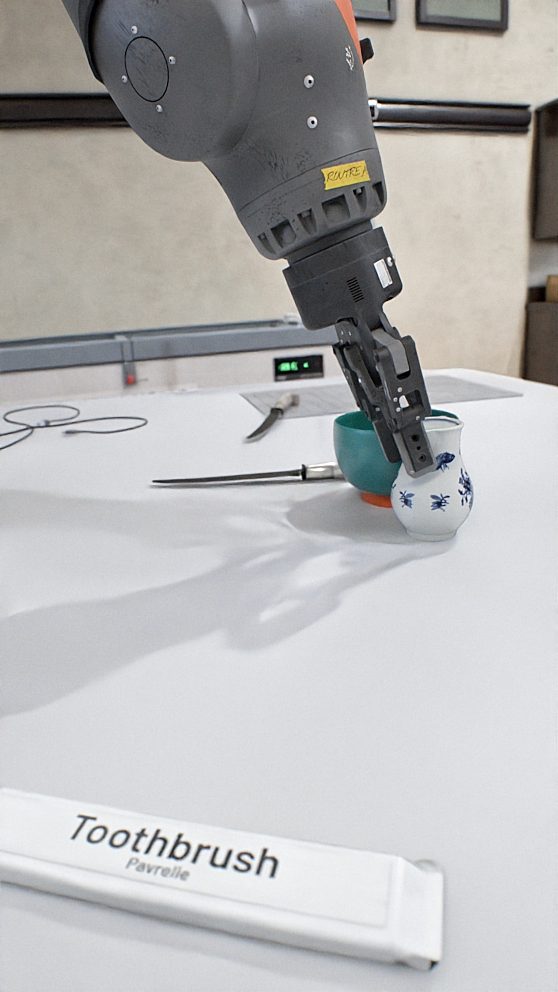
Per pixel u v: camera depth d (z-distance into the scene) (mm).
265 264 2466
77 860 208
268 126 355
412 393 431
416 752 265
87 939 192
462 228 2643
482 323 2798
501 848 216
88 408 1195
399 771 255
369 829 228
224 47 314
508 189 2647
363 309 406
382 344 395
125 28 326
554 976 172
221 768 262
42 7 2016
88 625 387
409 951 176
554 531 487
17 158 2129
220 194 2345
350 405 1047
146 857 208
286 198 376
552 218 2599
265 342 1836
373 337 407
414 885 195
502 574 421
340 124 364
